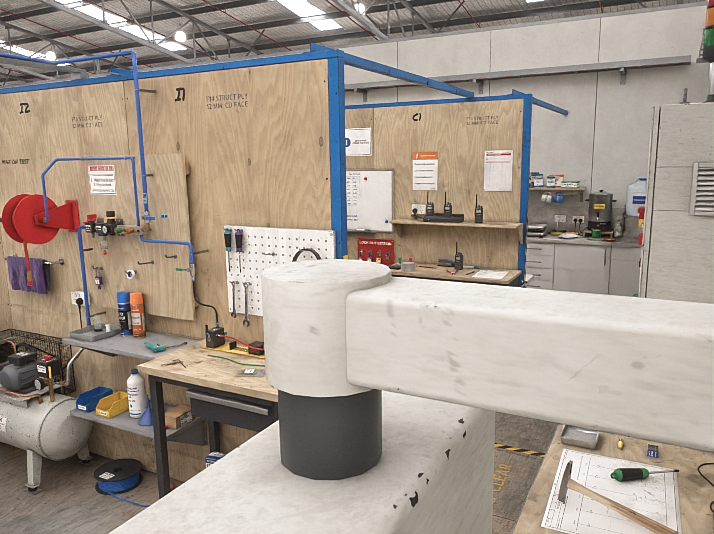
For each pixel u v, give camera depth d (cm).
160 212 292.6
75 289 343.4
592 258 607.4
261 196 269.1
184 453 323.1
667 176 171.9
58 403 321.9
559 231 665.0
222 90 269.3
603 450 174.7
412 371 28.3
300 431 31.6
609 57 612.6
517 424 394.2
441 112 451.4
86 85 310.4
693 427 22.9
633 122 612.3
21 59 285.7
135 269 308.1
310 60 245.5
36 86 329.1
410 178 472.6
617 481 157.9
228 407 245.6
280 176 262.3
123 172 300.1
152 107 291.2
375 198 488.7
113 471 326.9
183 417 295.6
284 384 30.9
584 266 612.4
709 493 151.7
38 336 368.4
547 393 25.3
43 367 316.8
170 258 294.8
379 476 32.0
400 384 28.7
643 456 170.8
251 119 264.5
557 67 615.3
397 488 30.8
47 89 325.4
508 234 443.1
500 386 26.3
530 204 675.7
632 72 605.0
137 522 28.3
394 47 720.3
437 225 468.5
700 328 22.4
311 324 29.5
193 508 29.4
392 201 481.5
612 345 23.8
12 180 353.9
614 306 25.6
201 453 316.7
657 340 22.9
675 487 154.6
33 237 314.7
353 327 29.4
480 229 452.6
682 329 22.6
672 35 583.3
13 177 353.0
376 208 489.8
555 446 177.5
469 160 447.5
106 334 308.9
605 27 609.6
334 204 251.6
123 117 301.7
